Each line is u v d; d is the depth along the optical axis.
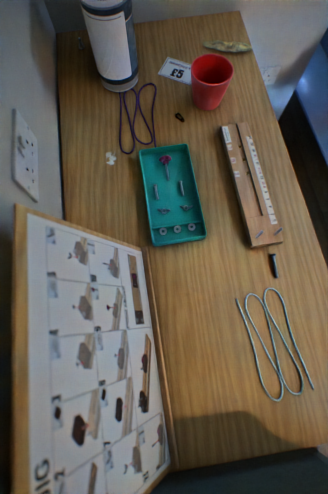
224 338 0.594
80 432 0.364
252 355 0.583
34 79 0.636
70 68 0.823
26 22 0.640
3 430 0.333
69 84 0.805
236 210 0.682
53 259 0.403
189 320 0.606
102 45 0.665
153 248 0.655
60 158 0.752
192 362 0.580
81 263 0.453
